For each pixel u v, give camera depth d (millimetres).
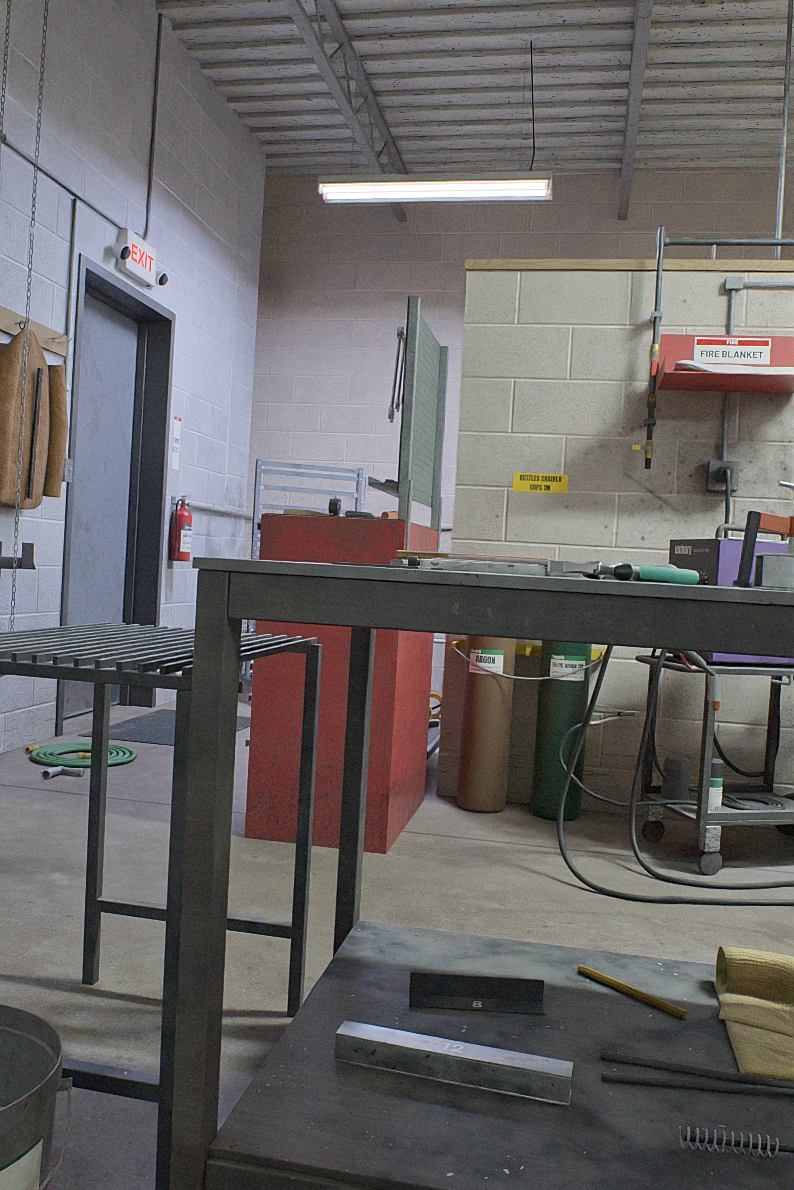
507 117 5791
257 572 984
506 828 3197
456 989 1430
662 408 3436
